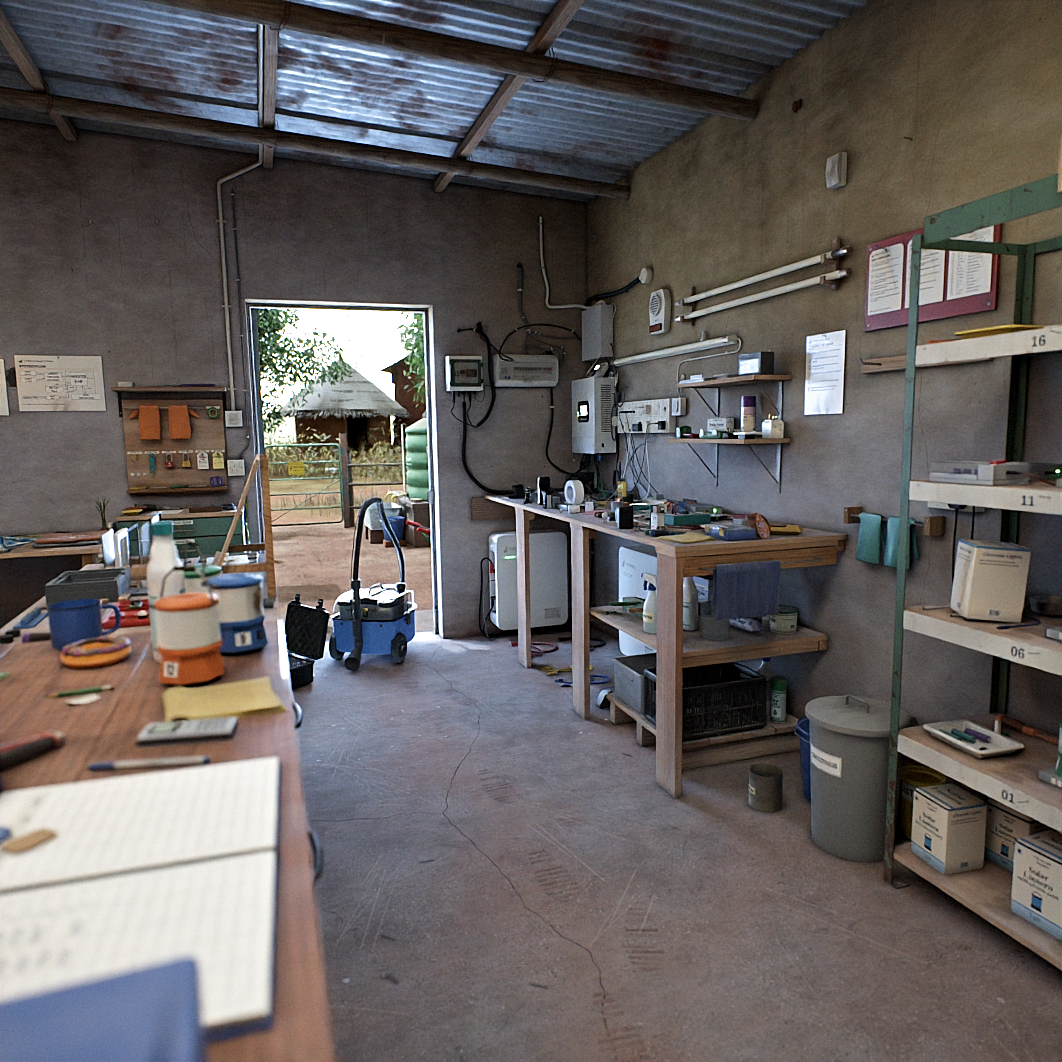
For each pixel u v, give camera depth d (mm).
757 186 3243
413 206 4547
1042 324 2105
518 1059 1621
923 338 2482
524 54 2869
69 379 4085
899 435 2599
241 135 3654
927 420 2486
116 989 412
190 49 3116
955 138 2329
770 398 3241
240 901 621
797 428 3089
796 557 2795
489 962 1918
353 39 2696
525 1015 1742
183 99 3585
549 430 4959
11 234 3933
